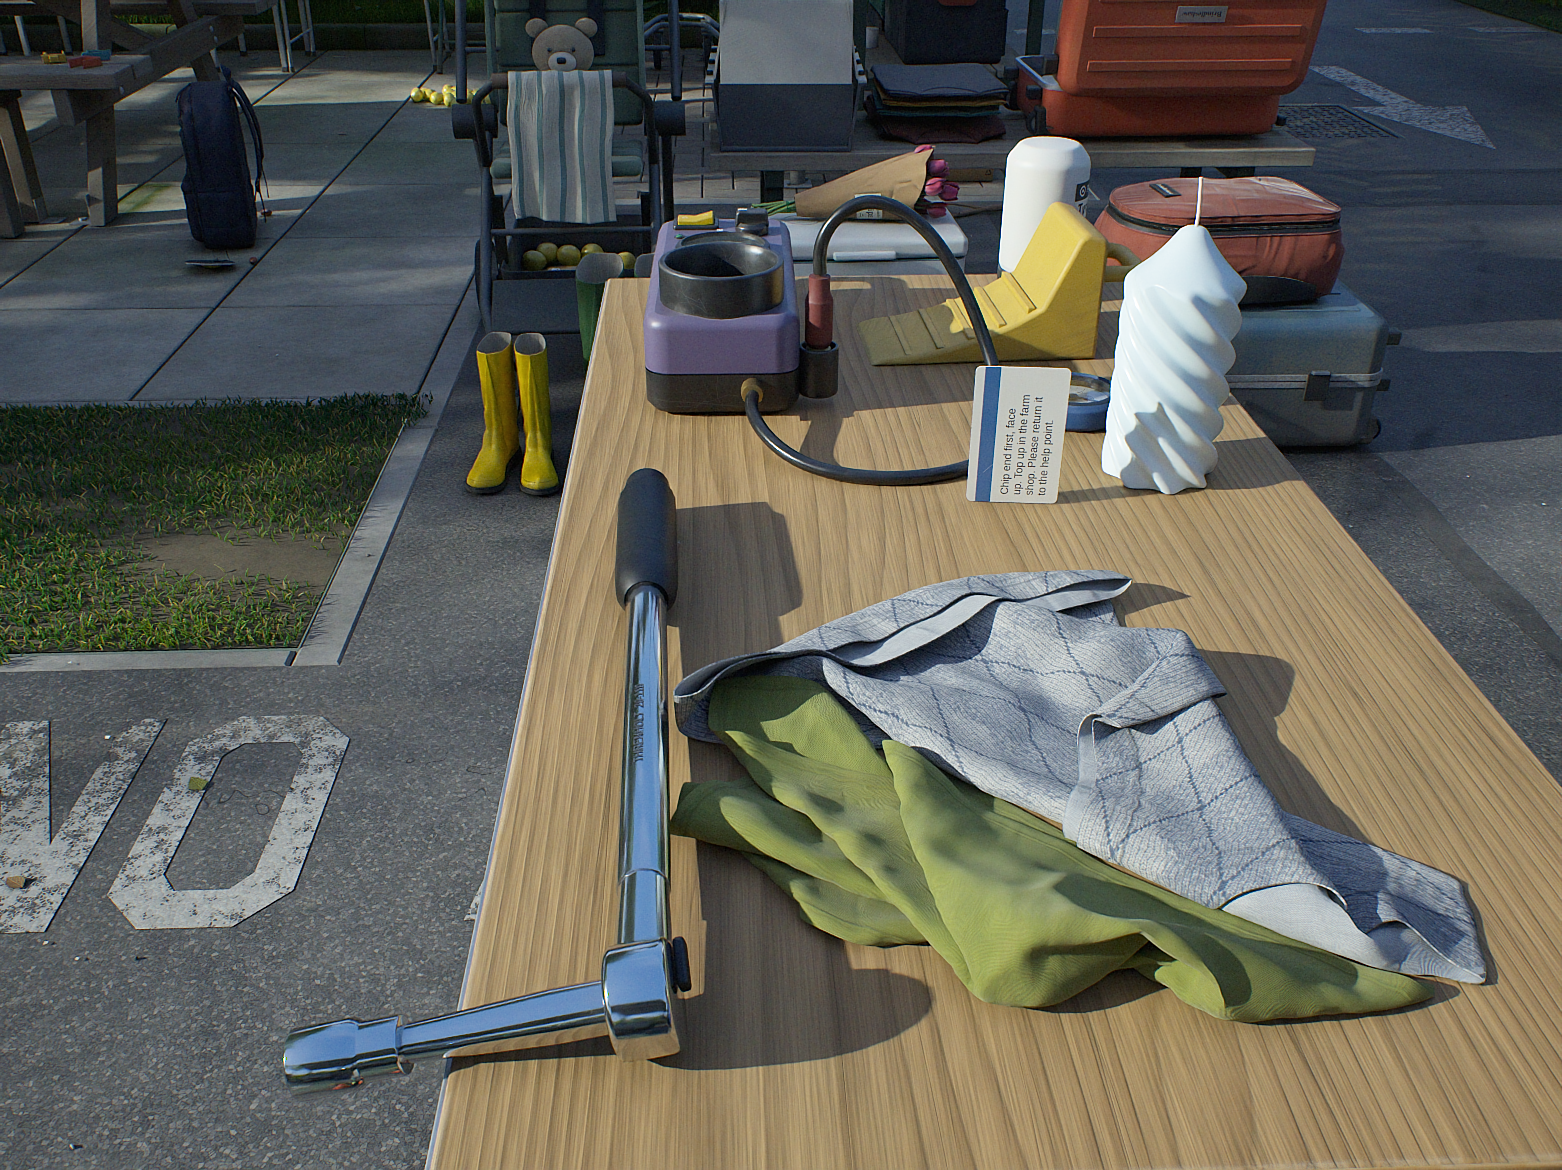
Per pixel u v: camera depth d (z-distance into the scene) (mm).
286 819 1773
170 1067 1434
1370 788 609
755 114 2932
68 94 3773
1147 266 816
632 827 540
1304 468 2680
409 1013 1497
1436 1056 482
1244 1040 488
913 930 523
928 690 642
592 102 2663
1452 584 2297
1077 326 1039
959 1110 462
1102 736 628
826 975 514
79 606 2209
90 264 3778
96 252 3873
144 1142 1356
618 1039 458
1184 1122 458
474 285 3631
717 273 990
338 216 4196
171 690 2024
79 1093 1406
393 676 2056
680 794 586
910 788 581
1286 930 522
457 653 2110
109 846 1729
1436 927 527
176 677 2053
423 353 3205
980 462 834
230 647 2120
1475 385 3047
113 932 1601
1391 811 596
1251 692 673
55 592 2250
